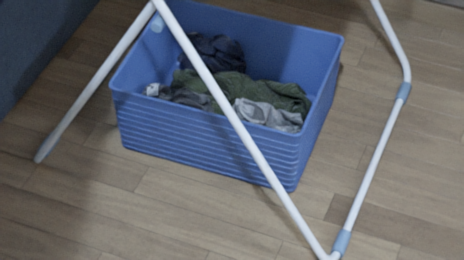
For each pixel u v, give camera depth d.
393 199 1.725
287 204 1.515
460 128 1.851
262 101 1.829
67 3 1.957
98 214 1.699
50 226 1.679
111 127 1.848
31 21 1.838
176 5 1.869
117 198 1.723
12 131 1.840
